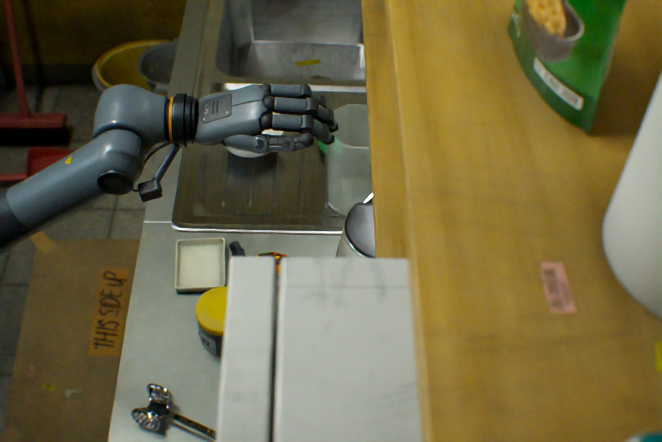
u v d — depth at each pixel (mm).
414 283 417
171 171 1491
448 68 528
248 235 1400
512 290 414
